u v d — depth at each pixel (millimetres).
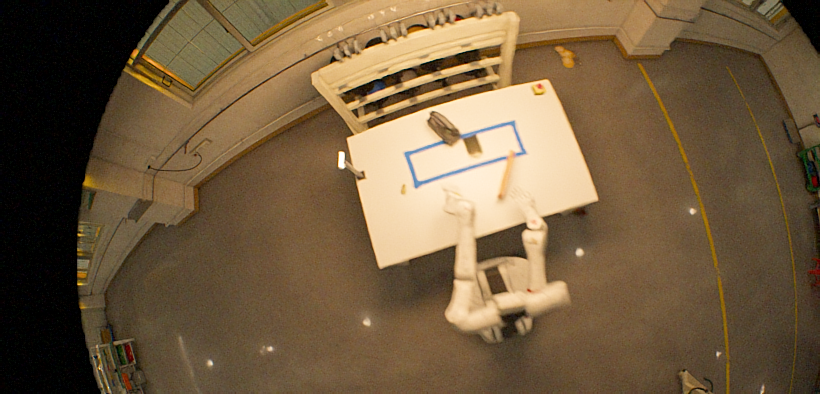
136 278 2636
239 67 1525
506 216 1907
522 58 2688
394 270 2644
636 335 2632
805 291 2638
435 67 2075
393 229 1905
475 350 2630
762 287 2641
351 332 2632
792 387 2604
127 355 2313
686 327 2633
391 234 1904
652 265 2646
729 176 2668
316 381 2620
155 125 1286
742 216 2658
